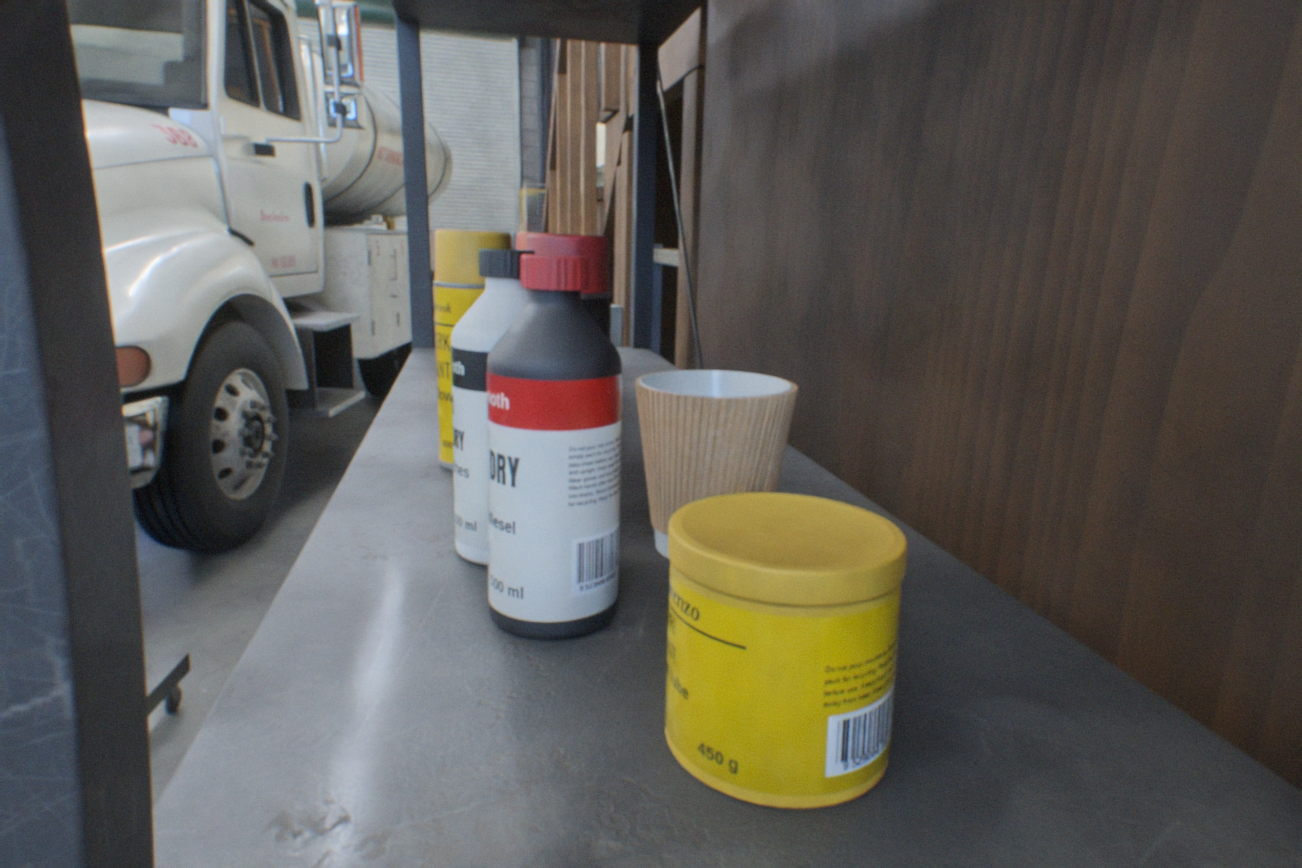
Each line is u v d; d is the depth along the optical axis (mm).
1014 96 598
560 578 419
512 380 403
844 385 866
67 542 175
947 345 678
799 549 314
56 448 171
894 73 763
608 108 2049
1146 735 370
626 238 2095
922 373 715
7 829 181
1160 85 478
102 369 190
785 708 302
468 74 11159
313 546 548
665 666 406
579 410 405
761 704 303
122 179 3539
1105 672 421
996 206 616
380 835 294
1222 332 439
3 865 183
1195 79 457
